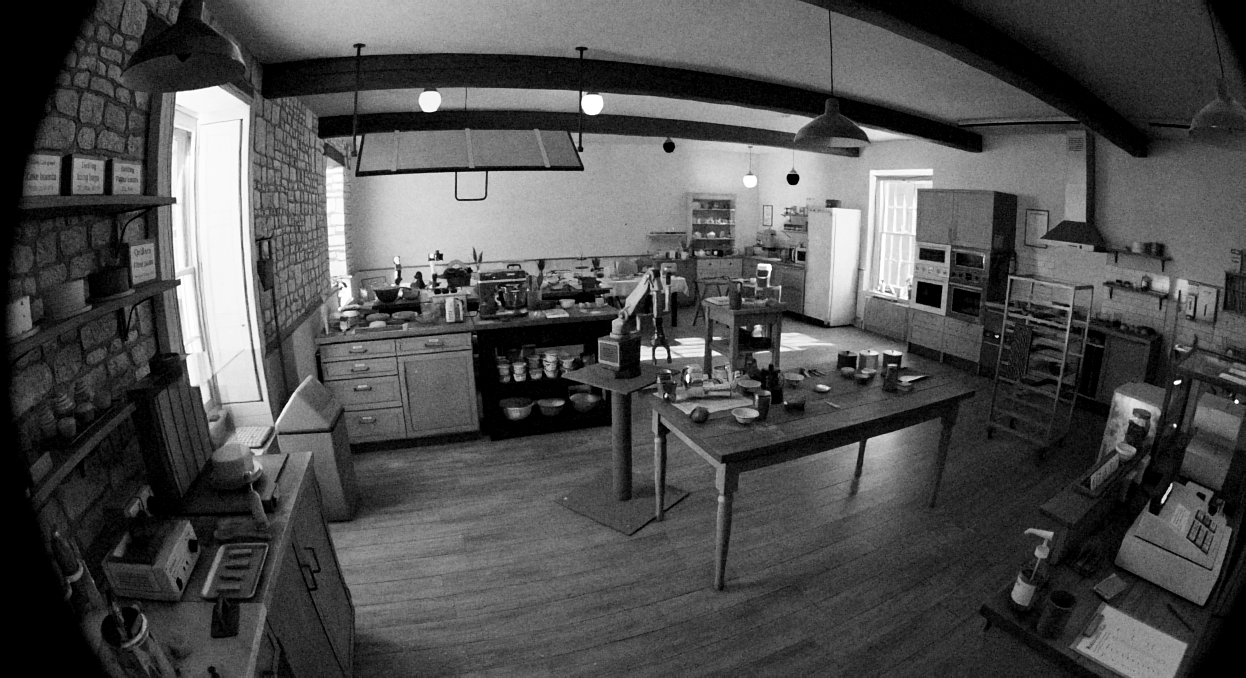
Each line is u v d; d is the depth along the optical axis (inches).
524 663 75.63
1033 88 106.55
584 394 182.87
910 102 183.35
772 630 84.03
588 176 362.32
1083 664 28.55
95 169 33.80
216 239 102.46
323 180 214.05
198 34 28.30
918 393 112.06
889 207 306.87
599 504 126.80
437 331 147.50
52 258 32.21
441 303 163.05
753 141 282.07
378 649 73.66
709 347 207.22
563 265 366.60
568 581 98.10
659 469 117.13
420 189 319.21
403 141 127.85
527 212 350.80
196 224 99.13
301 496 60.64
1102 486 45.03
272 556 45.40
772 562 104.06
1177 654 23.71
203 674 26.84
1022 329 140.45
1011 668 36.46
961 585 89.55
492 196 339.16
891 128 202.67
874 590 92.24
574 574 100.41
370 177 304.30
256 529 49.18
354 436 143.72
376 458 144.98
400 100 186.66
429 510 120.31
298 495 59.31
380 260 317.79
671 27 121.20
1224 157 111.50
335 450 107.41
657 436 115.83
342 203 271.21
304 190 176.23
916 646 75.48
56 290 28.66
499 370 160.28
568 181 357.51
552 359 165.64
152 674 21.57
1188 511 35.40
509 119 229.85
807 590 94.34
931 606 85.09
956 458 145.66
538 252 359.49
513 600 91.33
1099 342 167.81
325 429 105.34
